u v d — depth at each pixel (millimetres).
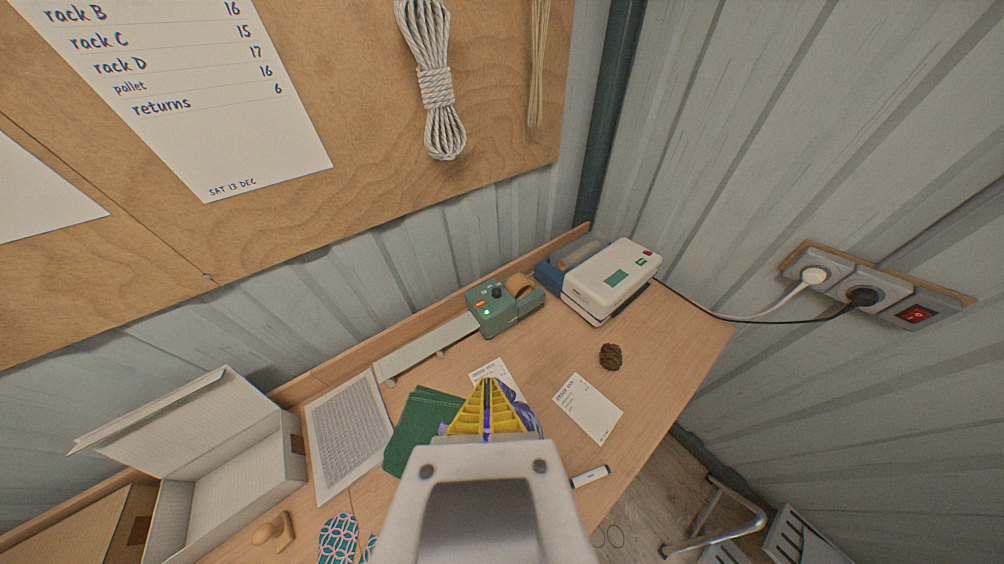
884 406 529
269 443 538
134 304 361
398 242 640
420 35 365
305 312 568
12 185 242
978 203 336
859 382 562
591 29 602
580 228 1001
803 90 445
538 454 93
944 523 524
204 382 424
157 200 320
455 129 469
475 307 675
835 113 428
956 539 515
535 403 588
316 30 325
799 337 622
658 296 812
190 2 252
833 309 548
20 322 296
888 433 540
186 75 278
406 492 78
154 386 453
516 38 496
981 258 360
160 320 402
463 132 483
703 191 685
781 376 695
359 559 398
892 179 403
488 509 60
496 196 748
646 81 664
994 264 352
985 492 446
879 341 497
